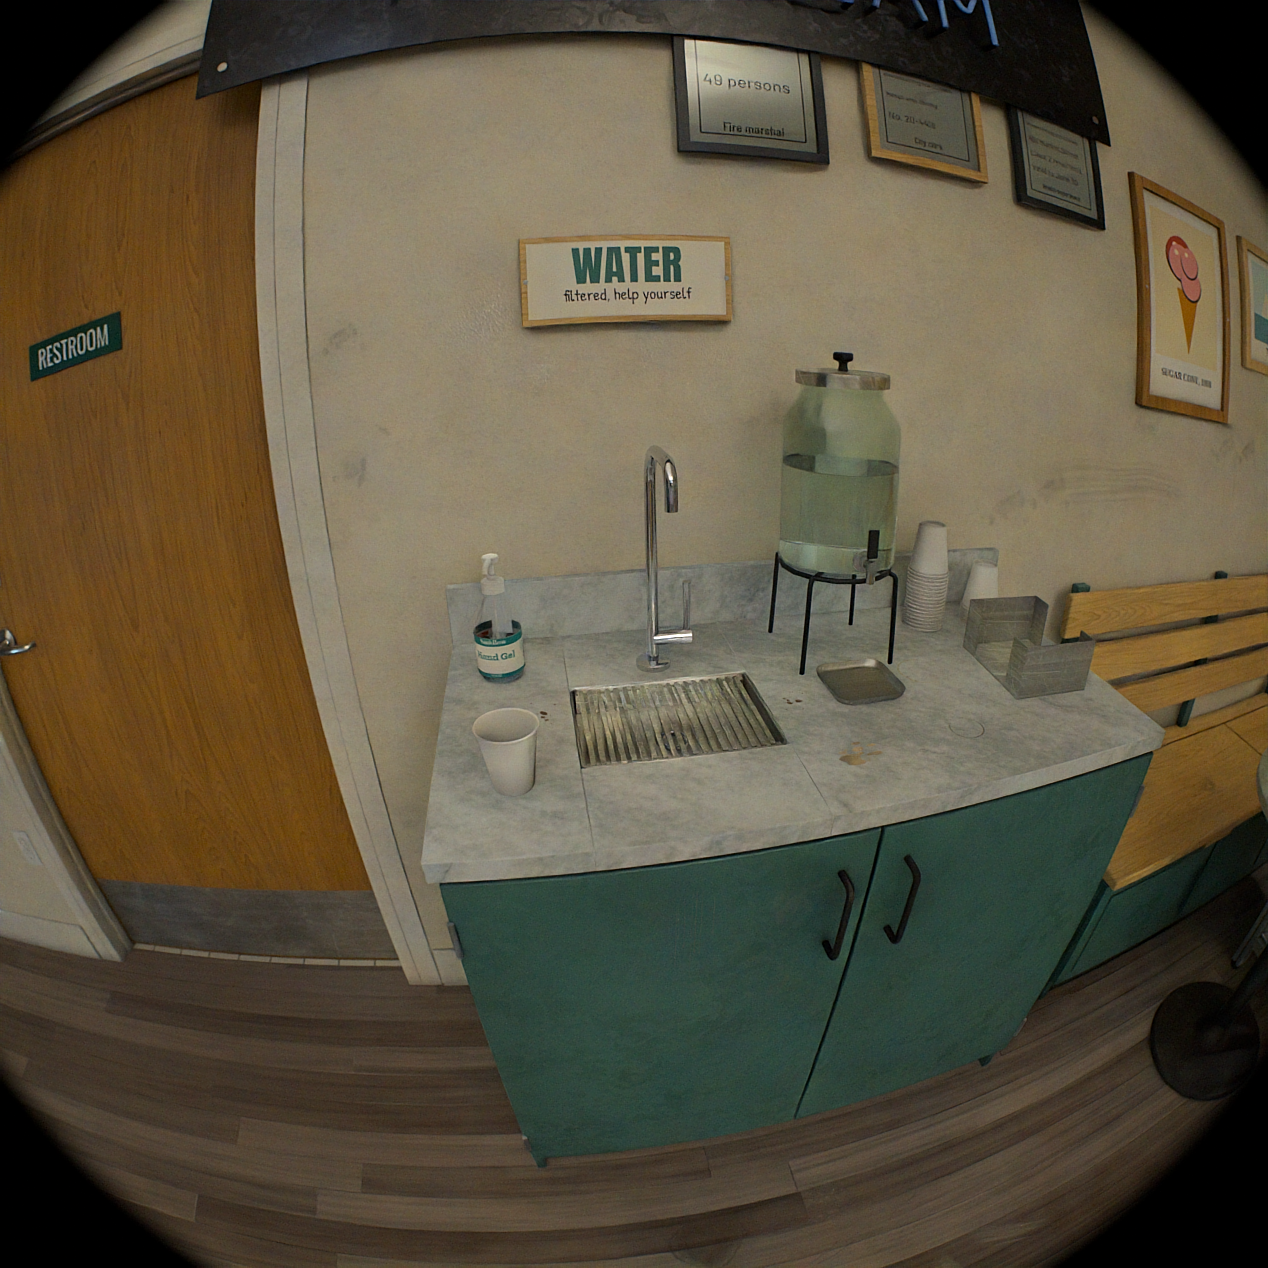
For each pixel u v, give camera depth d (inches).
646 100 34.72
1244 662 59.30
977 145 36.33
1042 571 52.06
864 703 37.35
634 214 37.92
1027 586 52.39
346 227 35.54
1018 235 40.48
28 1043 40.93
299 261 35.63
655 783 31.95
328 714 47.90
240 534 44.84
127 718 48.76
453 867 27.31
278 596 47.08
